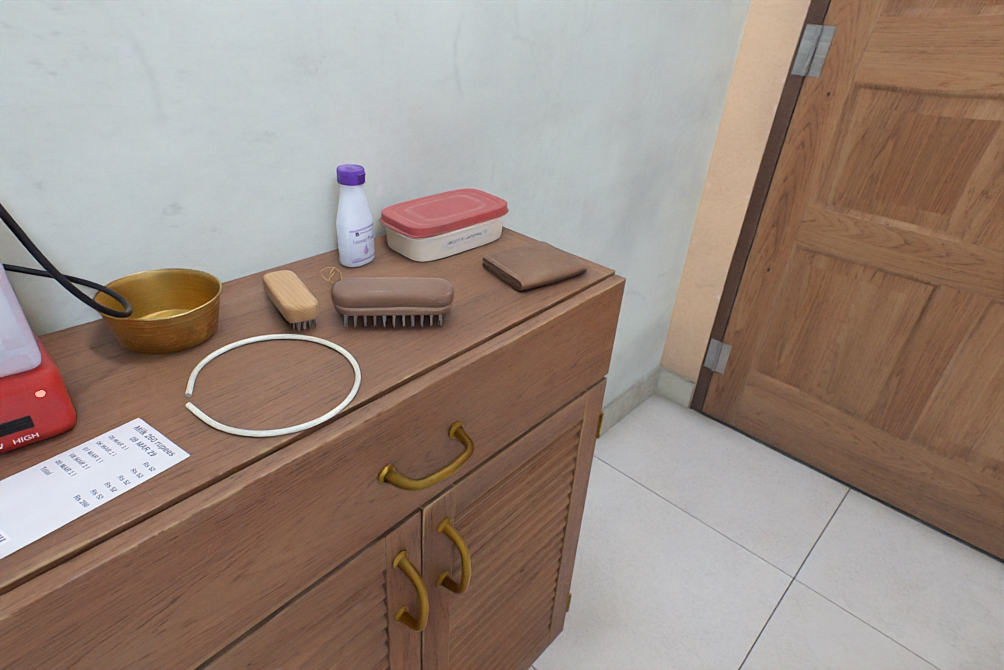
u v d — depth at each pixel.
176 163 0.683
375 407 0.582
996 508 1.563
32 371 0.494
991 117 1.320
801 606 1.439
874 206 1.494
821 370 1.711
